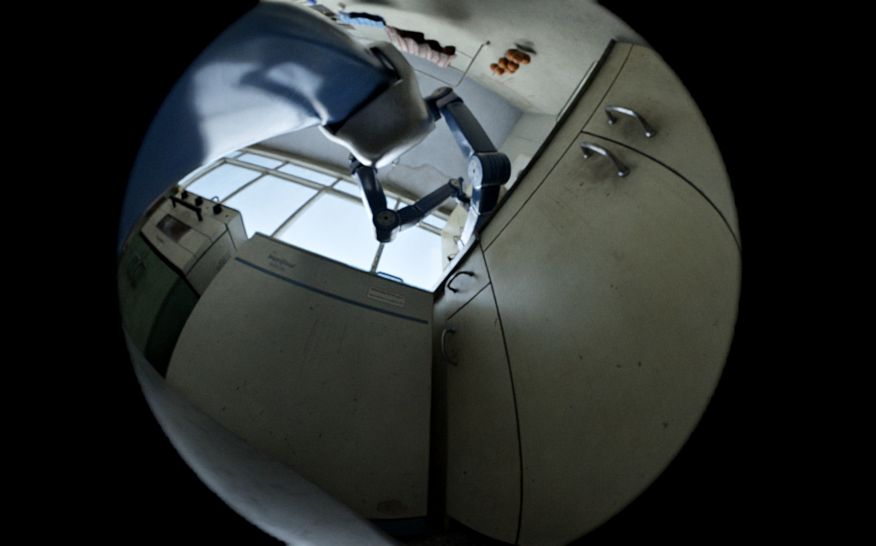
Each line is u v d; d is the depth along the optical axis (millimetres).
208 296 270
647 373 85
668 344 74
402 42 449
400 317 527
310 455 201
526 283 317
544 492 95
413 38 437
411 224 719
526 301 302
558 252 266
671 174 84
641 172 131
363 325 459
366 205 698
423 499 205
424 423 348
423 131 534
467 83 1235
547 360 219
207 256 352
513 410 228
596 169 211
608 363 136
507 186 1025
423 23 470
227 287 317
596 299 181
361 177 707
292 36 62
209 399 146
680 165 65
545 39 265
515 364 270
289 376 292
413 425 336
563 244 259
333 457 220
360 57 203
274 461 85
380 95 415
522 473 144
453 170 1923
